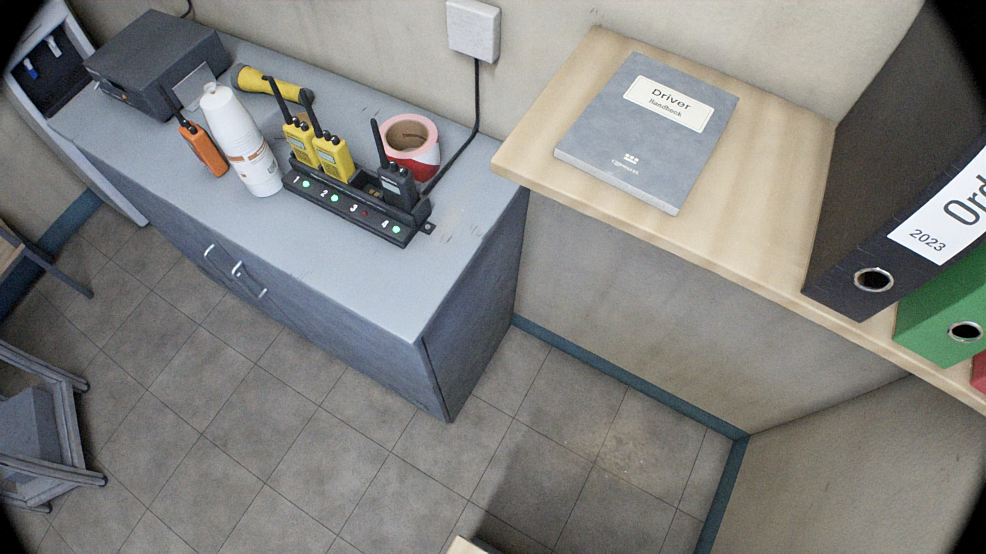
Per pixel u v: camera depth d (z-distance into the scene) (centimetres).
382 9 79.8
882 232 33.5
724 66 57.9
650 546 137.9
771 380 111.5
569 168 50.5
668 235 46.7
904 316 41.0
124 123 95.4
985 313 32.5
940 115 29.5
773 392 115.4
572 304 133.7
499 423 154.8
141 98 88.3
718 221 47.5
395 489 145.1
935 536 56.4
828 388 101.3
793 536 94.0
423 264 79.3
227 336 167.6
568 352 164.4
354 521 140.6
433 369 97.9
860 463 84.9
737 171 50.7
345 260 79.5
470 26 70.1
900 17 41.3
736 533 118.6
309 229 82.4
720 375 122.7
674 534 139.3
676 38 58.3
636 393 159.7
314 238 81.5
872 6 42.4
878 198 35.6
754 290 45.6
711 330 108.2
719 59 57.5
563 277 123.9
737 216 47.9
